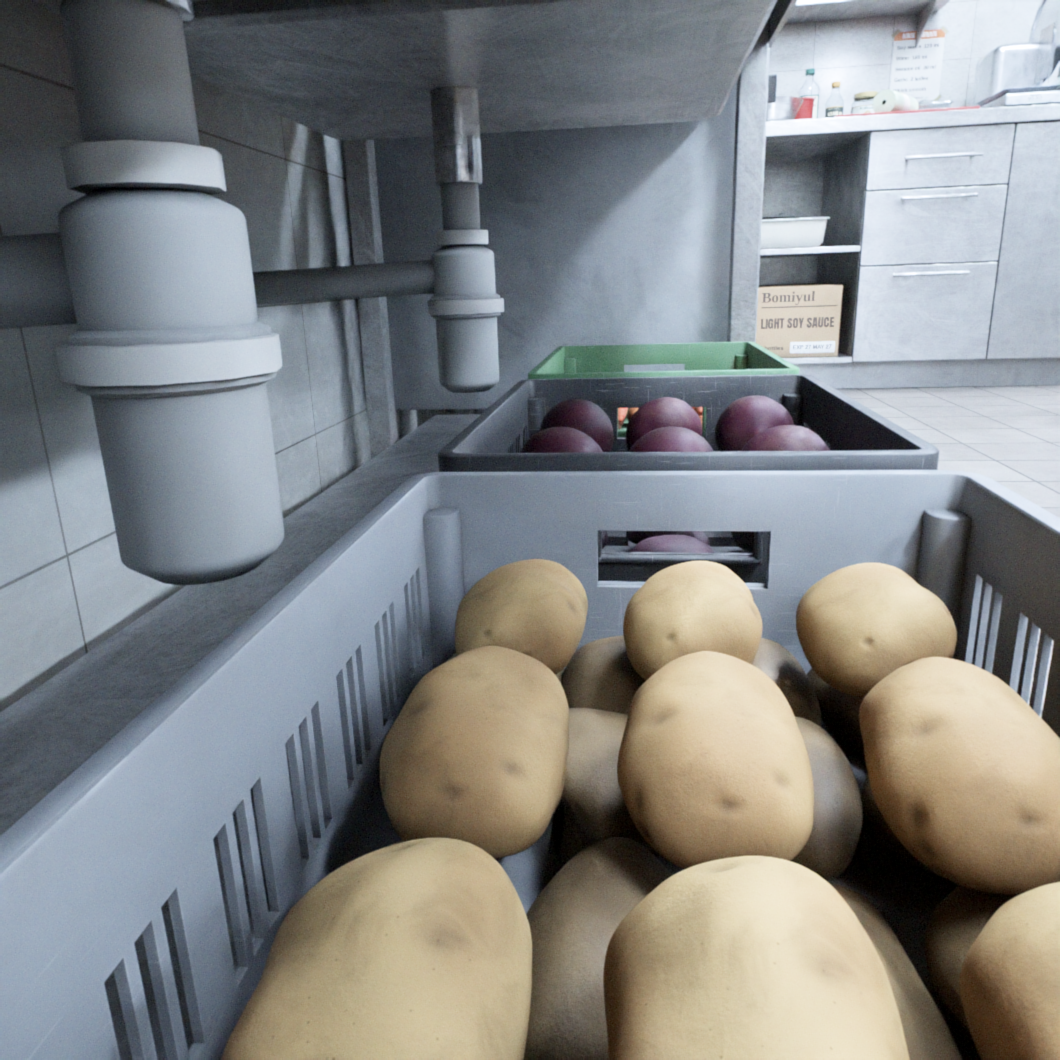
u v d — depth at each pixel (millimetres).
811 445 571
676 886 183
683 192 1366
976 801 220
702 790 229
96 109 264
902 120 2726
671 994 157
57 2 258
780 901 170
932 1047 206
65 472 743
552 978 218
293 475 1232
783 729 249
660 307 1423
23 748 430
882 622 321
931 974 235
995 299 2863
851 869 306
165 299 270
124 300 268
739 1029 147
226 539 297
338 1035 150
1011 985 164
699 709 249
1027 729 237
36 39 706
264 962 253
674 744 239
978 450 1972
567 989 214
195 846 213
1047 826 217
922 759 234
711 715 246
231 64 638
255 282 810
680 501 431
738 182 1261
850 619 329
